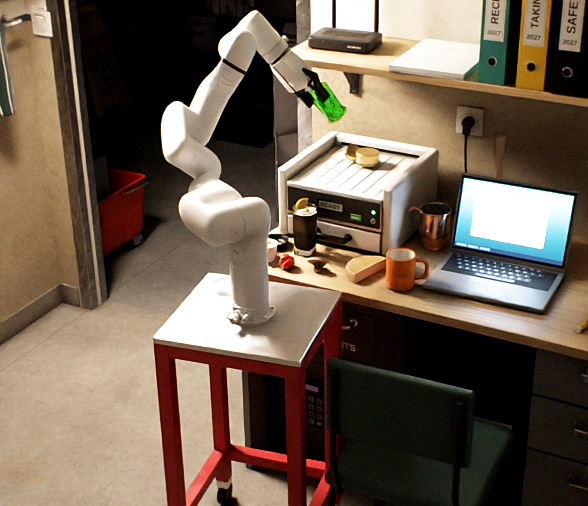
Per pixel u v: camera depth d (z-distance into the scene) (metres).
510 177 3.228
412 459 2.675
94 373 3.934
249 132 6.111
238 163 5.712
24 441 3.575
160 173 5.607
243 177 5.542
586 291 2.893
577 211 3.169
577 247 3.125
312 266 3.046
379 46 3.135
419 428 2.425
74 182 4.100
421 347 3.241
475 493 2.557
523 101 3.111
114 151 5.895
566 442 2.827
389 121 3.347
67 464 3.463
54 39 3.859
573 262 3.043
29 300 4.224
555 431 2.829
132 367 3.965
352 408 2.485
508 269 2.974
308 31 3.353
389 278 2.902
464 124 3.183
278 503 3.278
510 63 2.801
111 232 4.613
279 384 3.372
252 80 6.969
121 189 4.593
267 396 3.417
